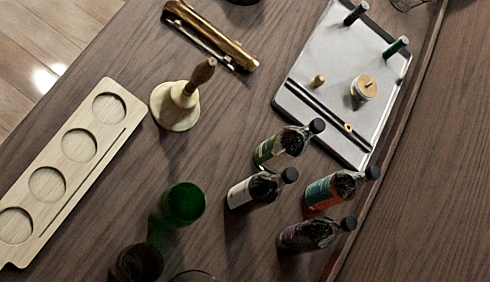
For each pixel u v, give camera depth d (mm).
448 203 682
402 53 951
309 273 786
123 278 753
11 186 779
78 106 832
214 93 868
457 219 649
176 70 874
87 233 769
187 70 876
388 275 687
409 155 817
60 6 1883
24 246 735
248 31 918
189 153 828
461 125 758
